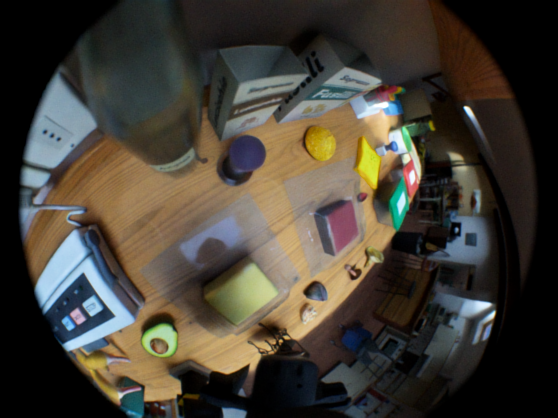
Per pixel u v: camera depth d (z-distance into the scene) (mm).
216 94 141
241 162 149
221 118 169
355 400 885
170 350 145
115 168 148
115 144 130
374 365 1728
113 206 148
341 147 345
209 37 89
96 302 76
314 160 306
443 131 2813
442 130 2830
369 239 402
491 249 1363
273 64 152
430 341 1433
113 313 90
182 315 191
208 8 51
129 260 158
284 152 276
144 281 167
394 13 62
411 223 2756
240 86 104
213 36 90
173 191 196
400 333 2101
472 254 1916
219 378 91
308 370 69
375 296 2098
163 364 149
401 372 1333
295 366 72
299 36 134
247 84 106
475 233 2205
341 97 216
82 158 89
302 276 297
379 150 408
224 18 71
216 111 169
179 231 200
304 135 296
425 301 1436
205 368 188
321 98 202
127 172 159
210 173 221
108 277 99
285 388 58
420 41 117
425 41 110
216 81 124
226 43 109
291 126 282
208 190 220
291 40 140
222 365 211
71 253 66
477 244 1936
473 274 2117
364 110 351
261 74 166
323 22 107
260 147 155
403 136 417
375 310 2184
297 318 295
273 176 267
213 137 220
